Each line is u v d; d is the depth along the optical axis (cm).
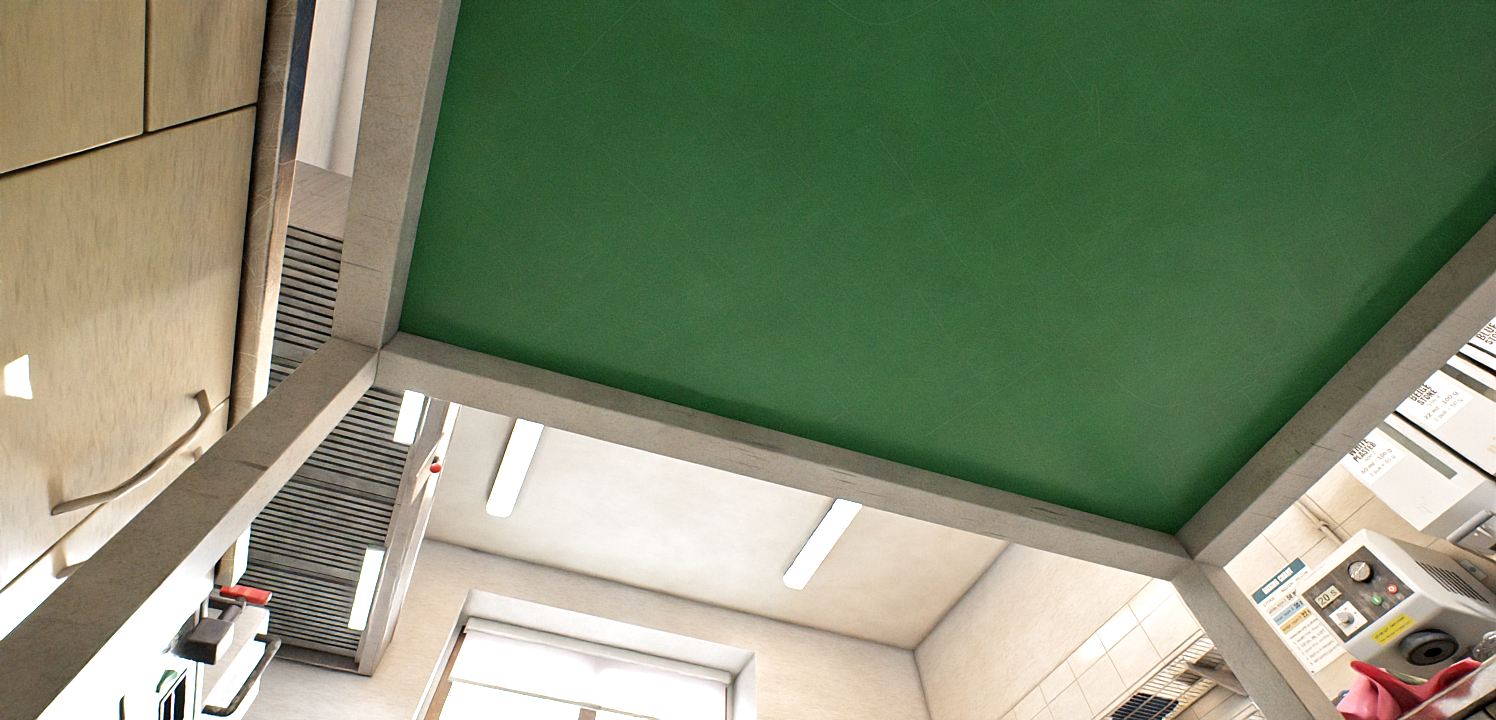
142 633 46.7
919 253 76.2
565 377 83.0
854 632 391.3
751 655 362.9
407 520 238.3
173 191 58.5
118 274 55.8
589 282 77.4
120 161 51.4
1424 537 193.6
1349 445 84.6
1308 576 187.6
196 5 52.8
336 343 74.4
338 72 233.2
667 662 360.9
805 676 359.4
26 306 48.0
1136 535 95.2
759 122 68.8
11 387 49.4
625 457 324.6
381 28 59.5
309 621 269.9
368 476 232.7
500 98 67.3
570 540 351.6
